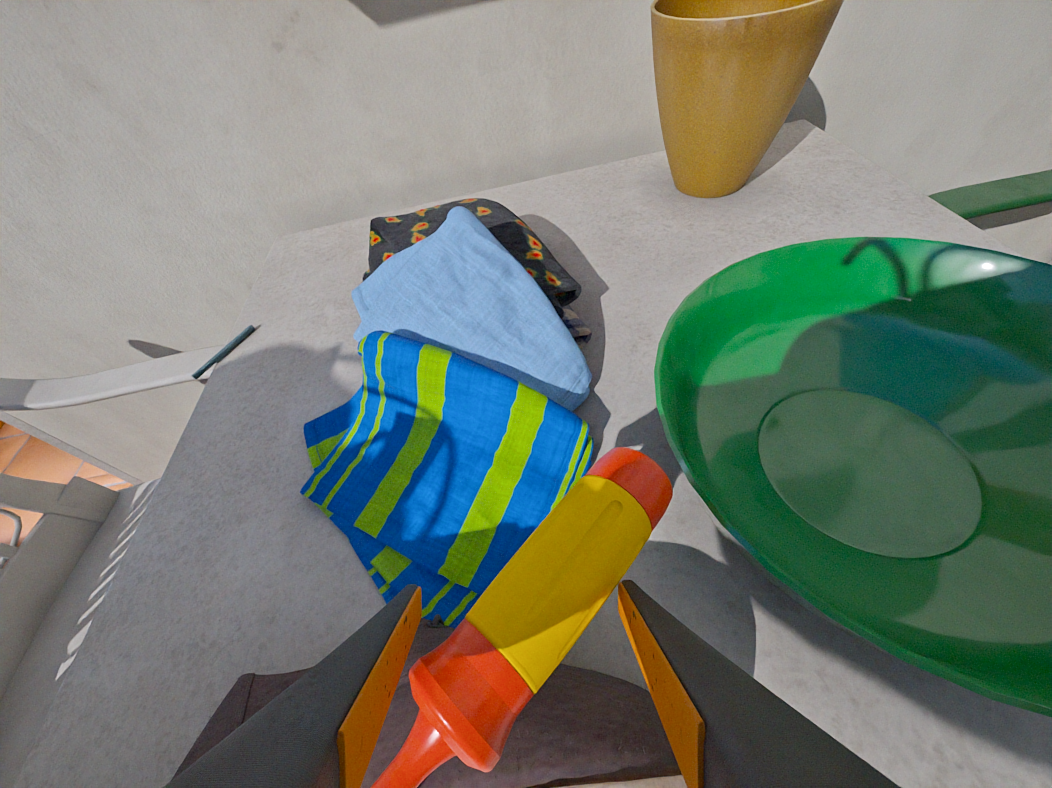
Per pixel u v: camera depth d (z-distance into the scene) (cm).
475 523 25.1
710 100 35.1
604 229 43.7
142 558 28.1
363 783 13.4
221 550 27.5
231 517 29.0
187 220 56.0
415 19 43.4
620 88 50.5
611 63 48.5
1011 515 20.6
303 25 42.7
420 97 48.7
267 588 25.4
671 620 10.4
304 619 24.0
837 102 54.9
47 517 62.2
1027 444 21.9
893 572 19.9
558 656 11.5
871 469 23.5
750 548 15.6
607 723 13.4
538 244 34.4
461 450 27.1
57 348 69.1
